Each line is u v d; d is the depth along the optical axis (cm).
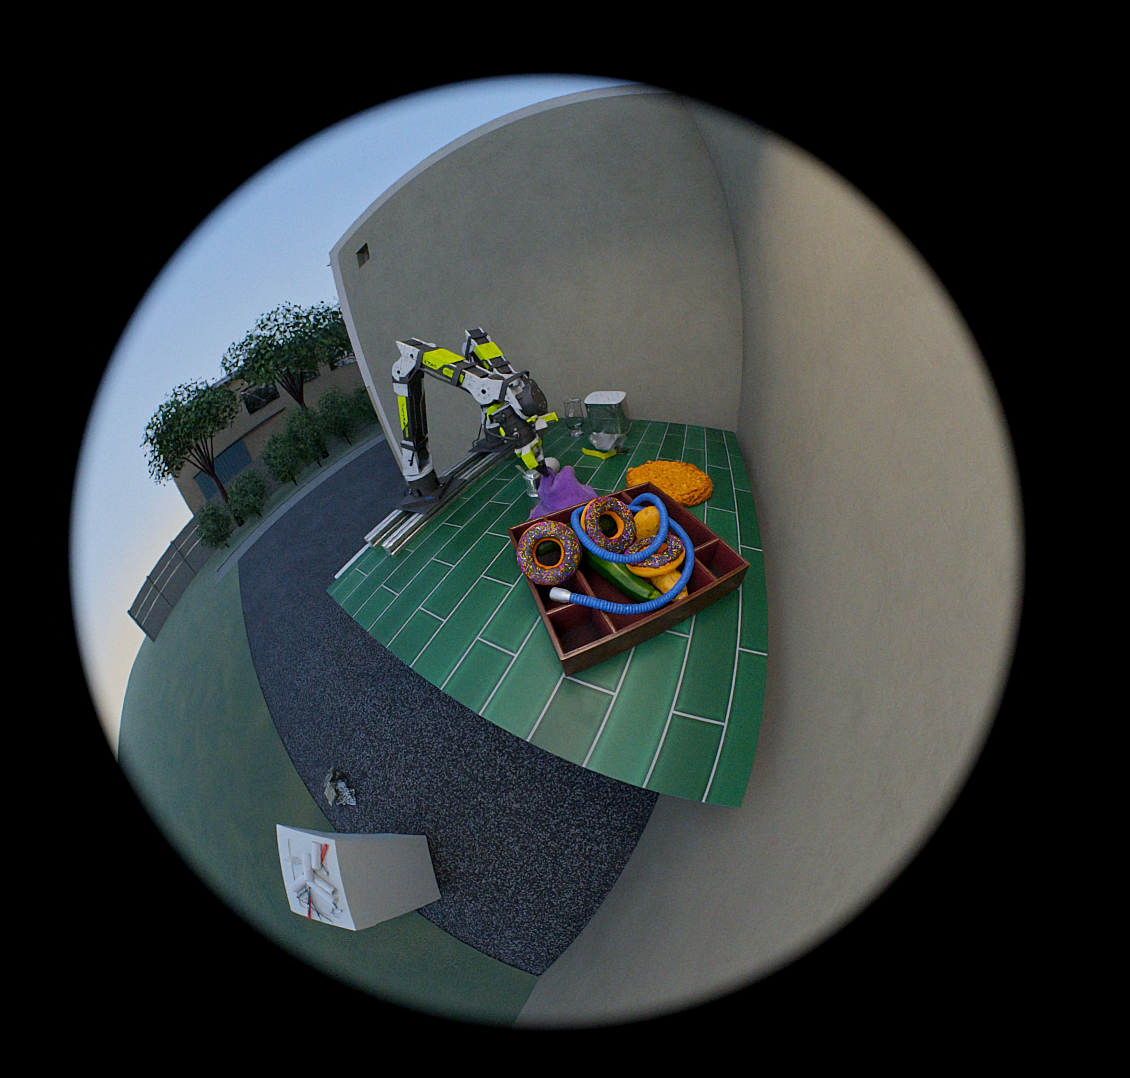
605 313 95.2
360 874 27.9
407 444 65.7
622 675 36.3
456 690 38.4
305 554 270.0
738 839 18.1
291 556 278.1
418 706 120.8
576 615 41.6
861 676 13.4
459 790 87.5
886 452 12.4
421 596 54.9
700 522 47.7
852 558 20.1
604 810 75.4
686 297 73.7
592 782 85.5
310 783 79.7
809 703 21.5
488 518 72.0
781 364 41.1
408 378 50.7
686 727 28.6
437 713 117.4
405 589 57.4
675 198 36.0
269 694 124.1
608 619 36.8
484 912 40.1
